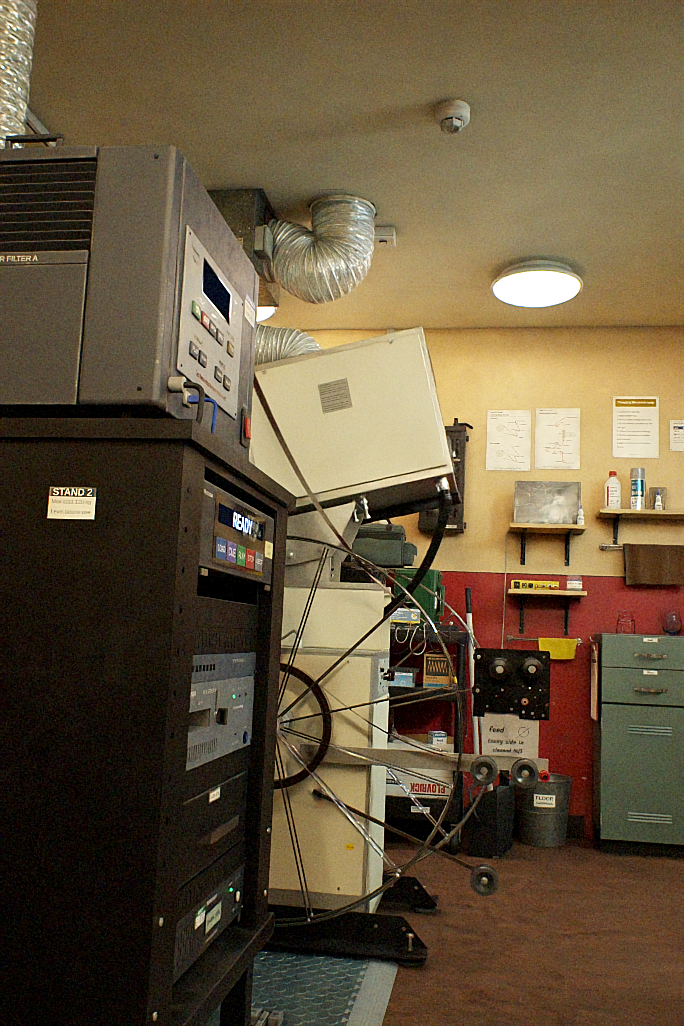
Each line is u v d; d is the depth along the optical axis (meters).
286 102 2.683
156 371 1.386
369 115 2.731
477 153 2.917
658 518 4.272
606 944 2.689
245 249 3.187
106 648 1.270
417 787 3.862
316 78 2.561
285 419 2.982
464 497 4.449
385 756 2.528
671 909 3.083
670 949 2.669
